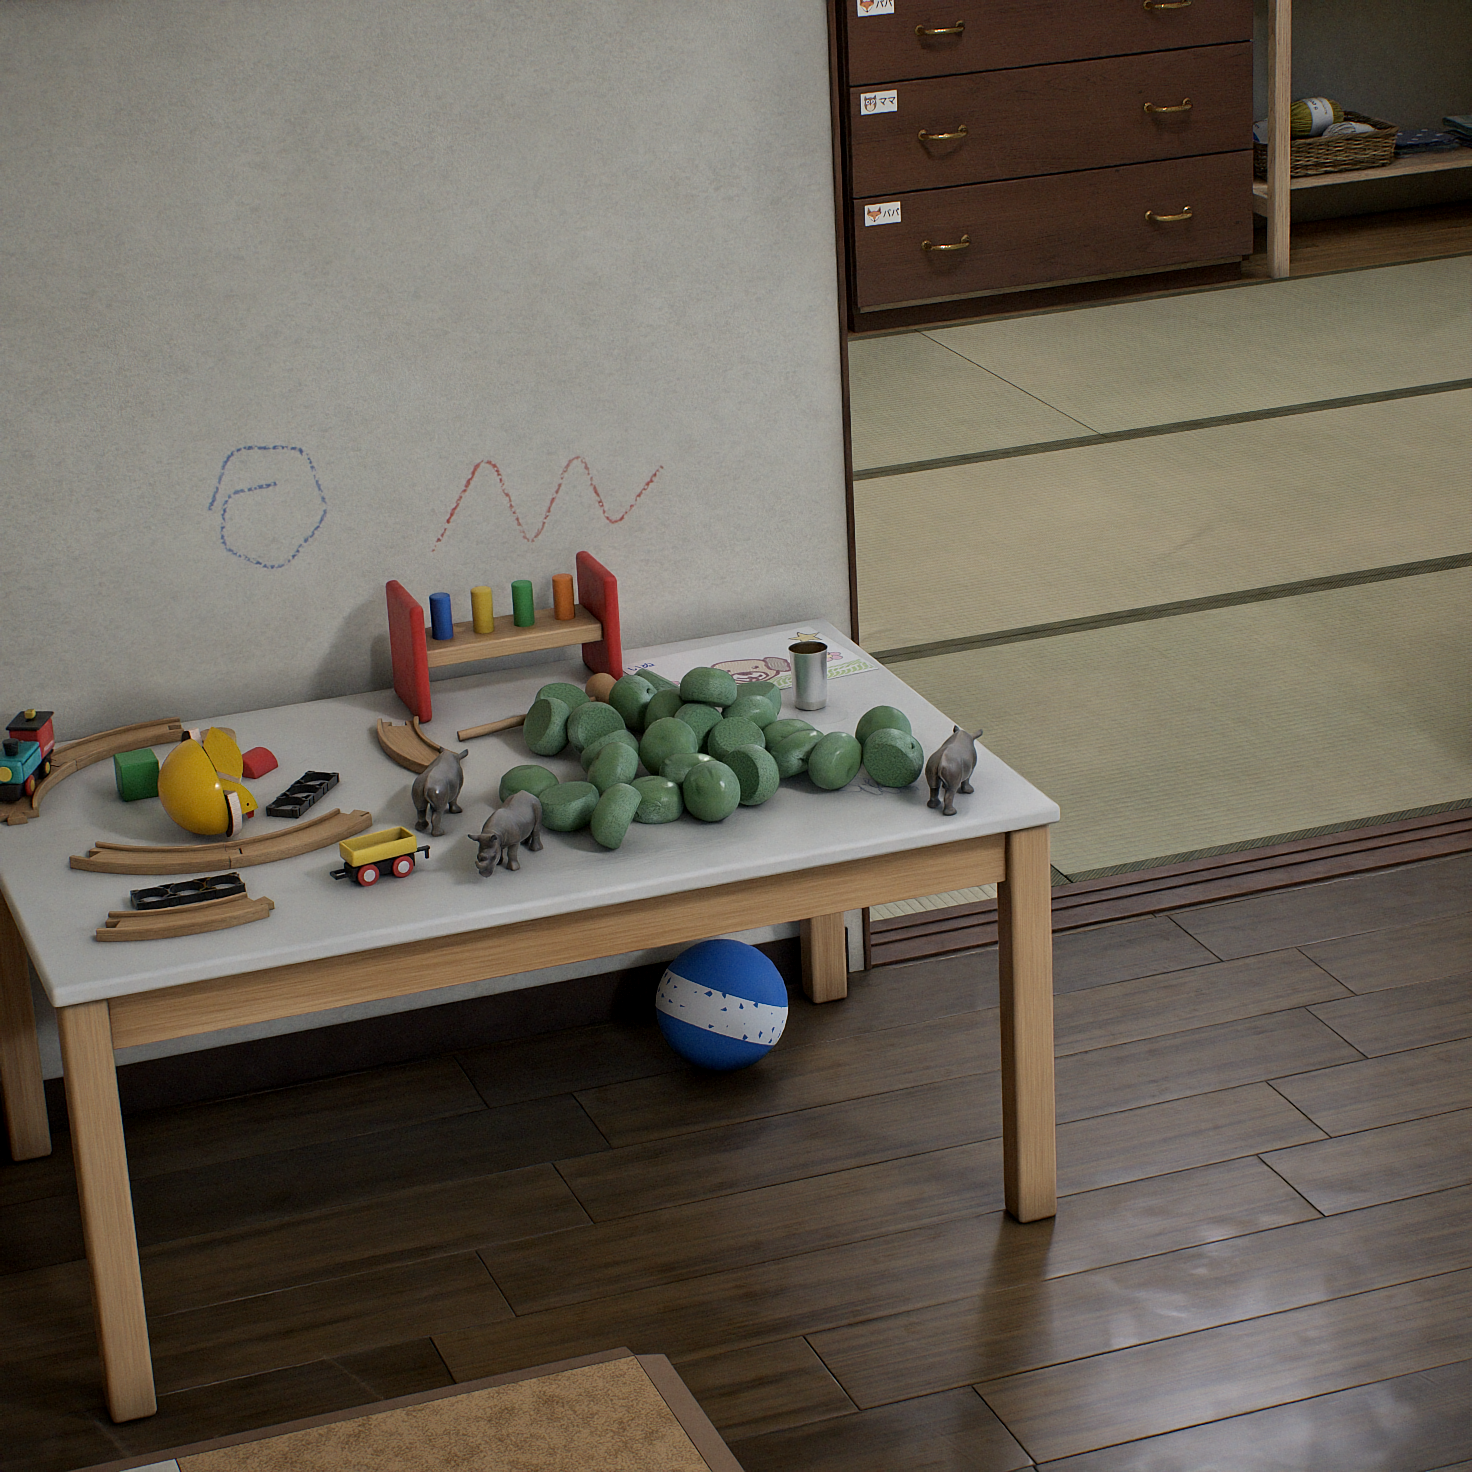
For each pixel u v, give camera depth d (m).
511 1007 4.152
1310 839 4.596
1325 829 4.625
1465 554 5.651
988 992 4.221
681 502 4.024
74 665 3.845
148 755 3.674
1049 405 6.589
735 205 3.933
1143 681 5.180
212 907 3.374
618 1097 4.010
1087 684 5.180
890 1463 3.278
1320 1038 4.062
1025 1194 3.675
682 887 3.418
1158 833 4.641
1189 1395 3.363
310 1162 3.898
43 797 3.689
